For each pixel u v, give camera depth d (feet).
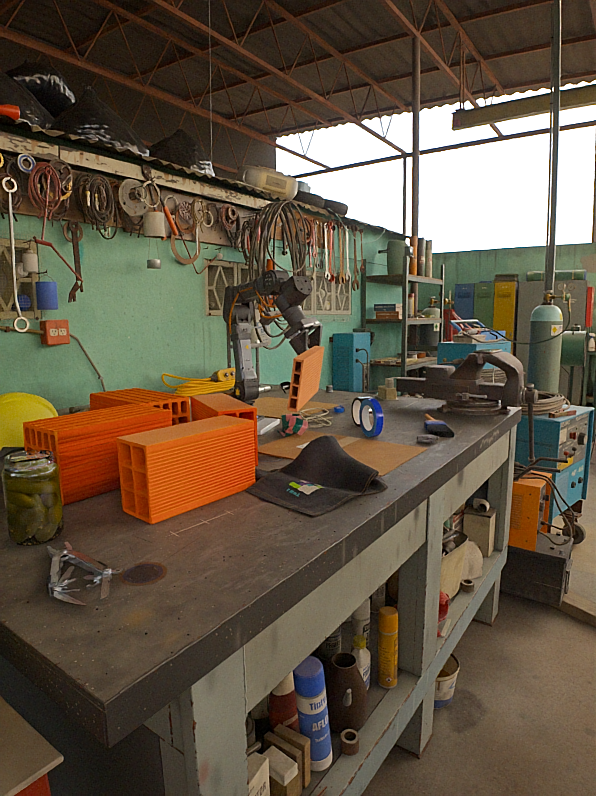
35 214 6.442
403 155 26.785
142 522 3.075
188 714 2.024
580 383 22.261
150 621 2.055
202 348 9.236
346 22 18.913
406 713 4.173
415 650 4.379
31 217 6.472
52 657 1.813
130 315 7.895
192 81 24.539
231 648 2.104
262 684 2.424
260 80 24.463
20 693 3.122
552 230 13.724
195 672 1.933
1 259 6.393
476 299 24.436
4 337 6.332
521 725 5.151
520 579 7.317
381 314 13.935
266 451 4.639
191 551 2.691
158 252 8.233
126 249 7.726
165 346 8.526
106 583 2.278
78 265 6.879
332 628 2.967
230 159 30.271
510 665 6.110
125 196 7.238
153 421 3.857
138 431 3.753
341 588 3.016
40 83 12.582
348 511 3.227
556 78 13.088
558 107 13.174
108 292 7.535
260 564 2.542
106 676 1.721
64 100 13.442
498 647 6.469
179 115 26.777
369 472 3.585
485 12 17.419
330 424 5.761
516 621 7.025
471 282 25.891
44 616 2.076
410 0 14.684
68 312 7.033
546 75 22.351
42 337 6.694
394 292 15.761
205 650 1.972
